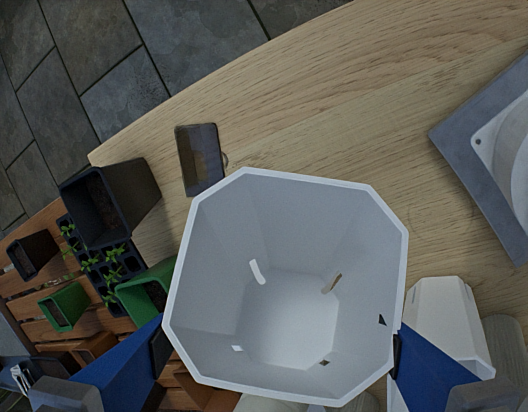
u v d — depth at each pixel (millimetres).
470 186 336
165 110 437
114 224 462
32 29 1538
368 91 352
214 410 498
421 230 389
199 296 194
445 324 319
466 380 99
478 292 390
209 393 527
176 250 519
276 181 183
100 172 385
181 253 169
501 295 381
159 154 465
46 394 86
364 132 370
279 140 405
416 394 119
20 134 1849
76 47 1493
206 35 1287
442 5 290
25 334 1090
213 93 408
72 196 437
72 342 964
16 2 1506
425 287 387
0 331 1186
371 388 504
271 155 415
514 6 261
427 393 109
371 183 389
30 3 1479
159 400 832
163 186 483
